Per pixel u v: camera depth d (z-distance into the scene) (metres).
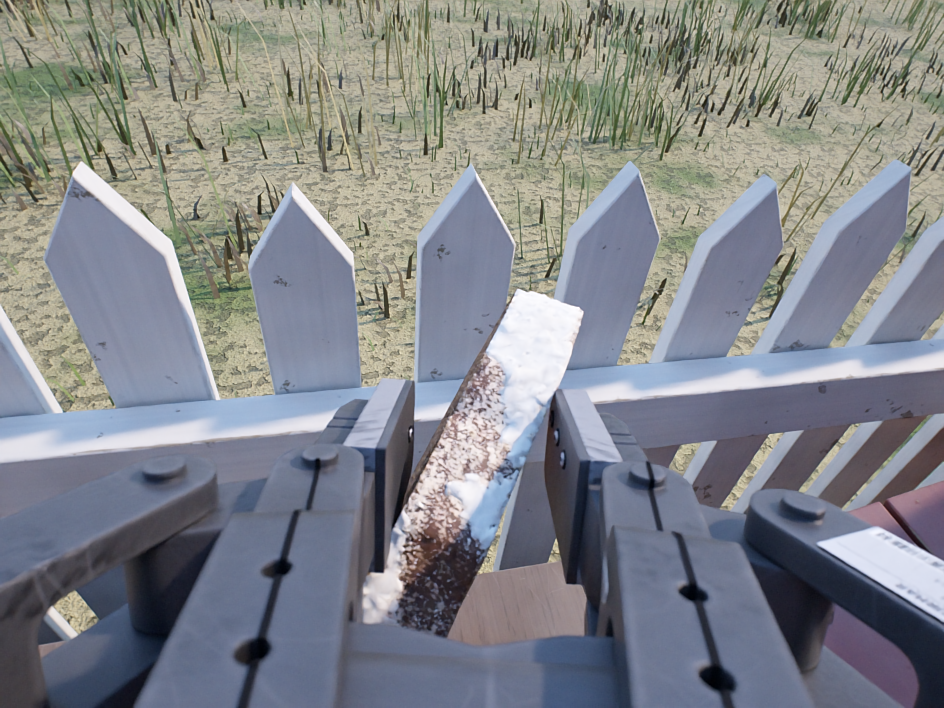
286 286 0.358
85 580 0.058
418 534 0.096
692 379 0.467
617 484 0.076
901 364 0.508
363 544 0.080
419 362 0.427
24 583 0.053
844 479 0.717
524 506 0.598
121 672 0.066
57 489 0.378
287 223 0.330
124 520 0.062
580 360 0.463
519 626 0.437
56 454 0.359
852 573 0.060
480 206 0.349
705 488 0.655
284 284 0.357
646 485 0.075
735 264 0.427
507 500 0.103
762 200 0.392
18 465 0.356
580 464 0.085
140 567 0.068
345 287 0.368
